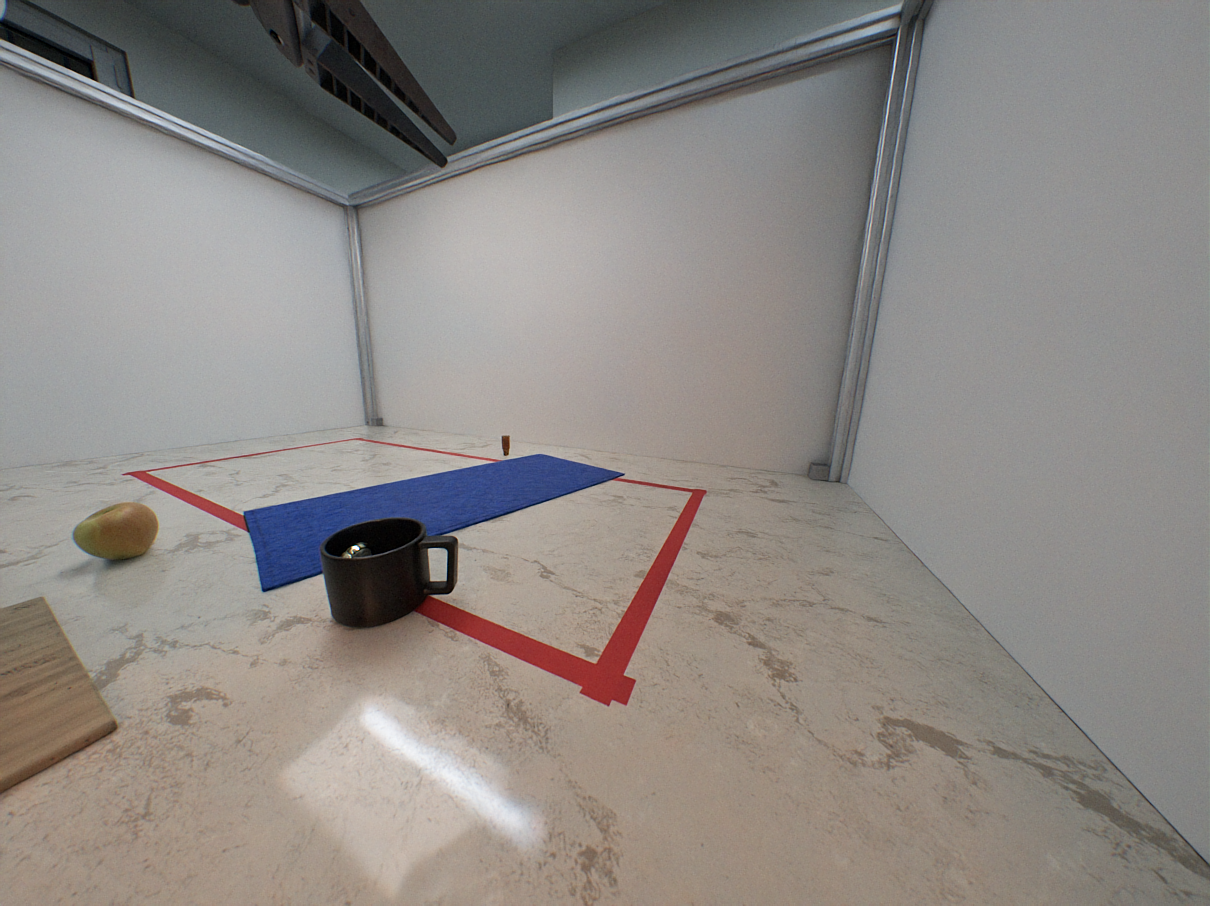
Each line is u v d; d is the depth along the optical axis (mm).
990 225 388
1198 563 181
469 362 1309
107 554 401
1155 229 218
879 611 357
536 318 1148
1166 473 200
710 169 852
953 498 406
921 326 532
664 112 872
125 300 927
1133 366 225
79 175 835
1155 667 193
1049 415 286
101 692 243
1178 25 213
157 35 1467
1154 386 211
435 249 1282
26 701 225
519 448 1148
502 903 151
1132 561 212
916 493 493
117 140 881
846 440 809
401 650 295
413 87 268
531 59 1671
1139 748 196
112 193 885
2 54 706
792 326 840
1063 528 262
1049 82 318
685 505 658
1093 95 271
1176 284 204
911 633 324
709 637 319
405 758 210
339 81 287
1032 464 298
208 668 268
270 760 205
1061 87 304
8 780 181
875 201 700
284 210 1230
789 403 874
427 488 713
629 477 838
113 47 1377
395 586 320
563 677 273
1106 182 255
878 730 232
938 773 205
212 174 1051
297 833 172
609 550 481
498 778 201
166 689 248
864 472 712
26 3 1196
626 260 985
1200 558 180
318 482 747
